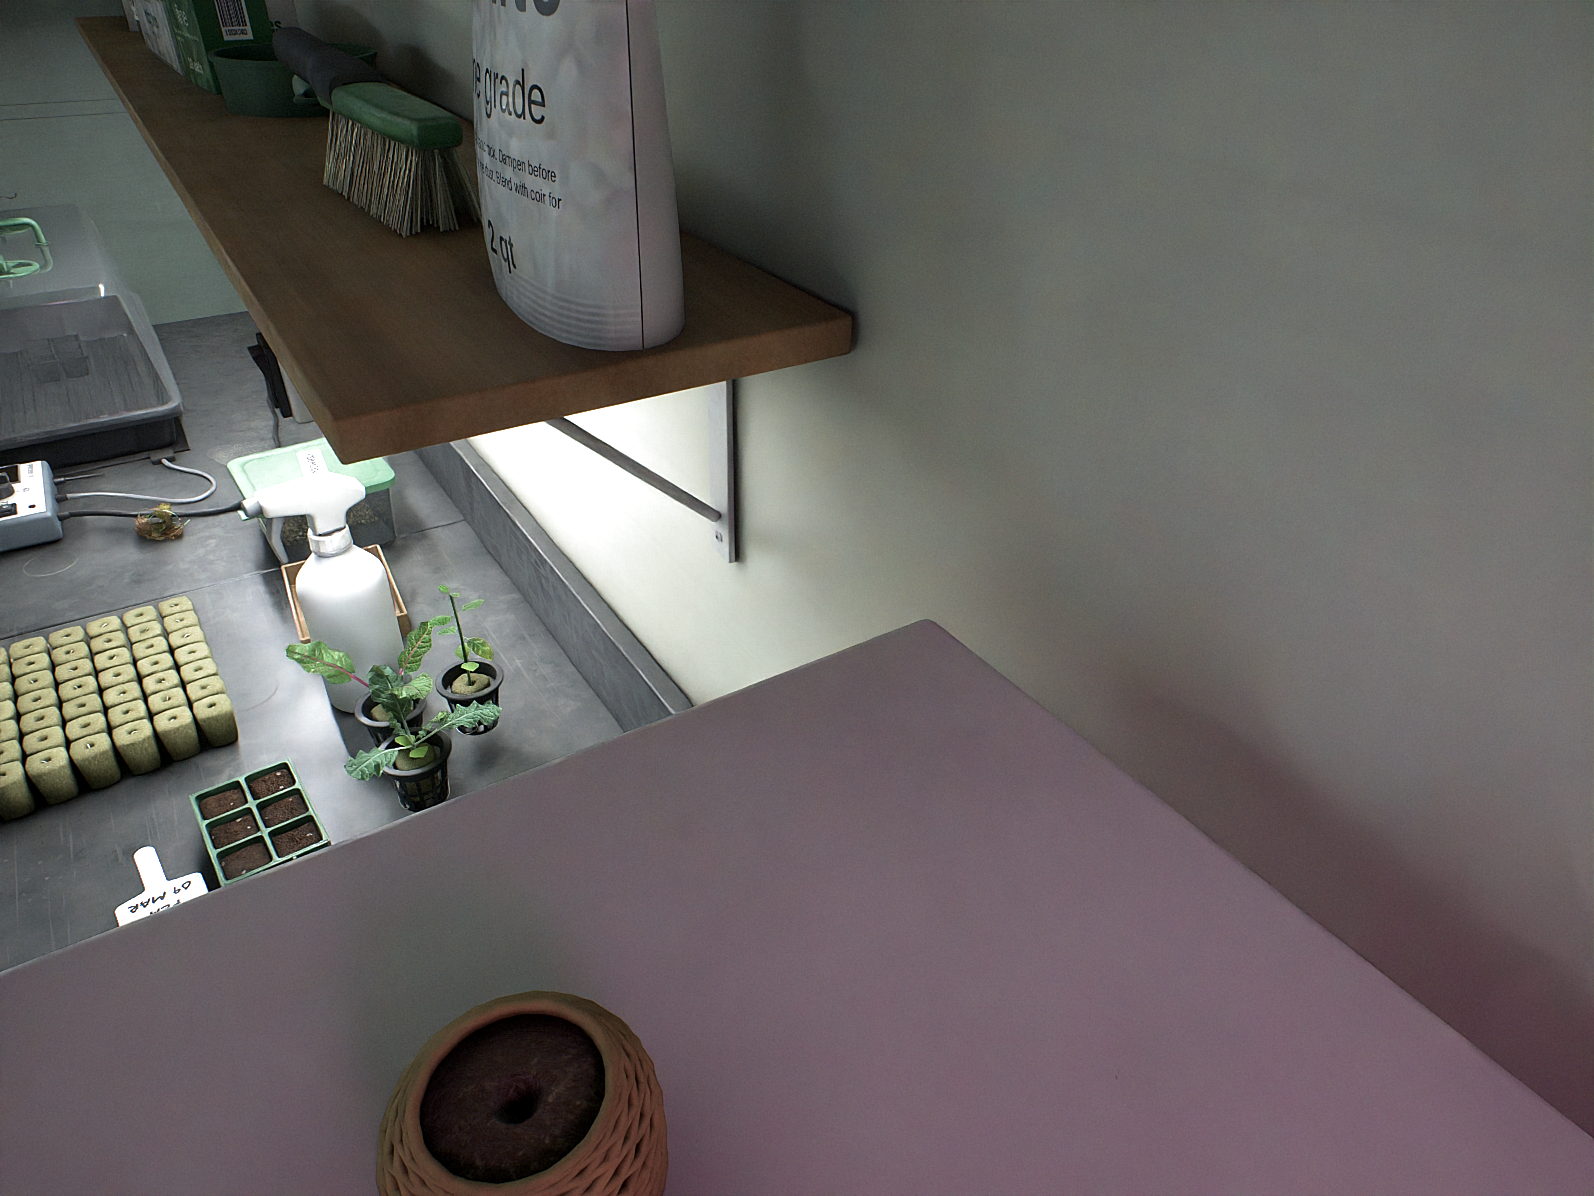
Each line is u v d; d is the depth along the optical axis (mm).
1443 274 265
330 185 653
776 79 485
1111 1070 246
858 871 294
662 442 724
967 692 362
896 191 436
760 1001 259
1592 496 251
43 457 1296
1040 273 381
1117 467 377
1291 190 292
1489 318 259
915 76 406
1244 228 307
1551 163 238
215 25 904
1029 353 397
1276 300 305
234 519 1228
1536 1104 241
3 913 754
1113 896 289
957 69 386
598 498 874
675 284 436
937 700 358
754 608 675
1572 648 265
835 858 298
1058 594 423
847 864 296
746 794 318
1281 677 343
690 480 702
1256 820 369
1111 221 347
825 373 522
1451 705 296
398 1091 196
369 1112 233
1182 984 266
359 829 829
